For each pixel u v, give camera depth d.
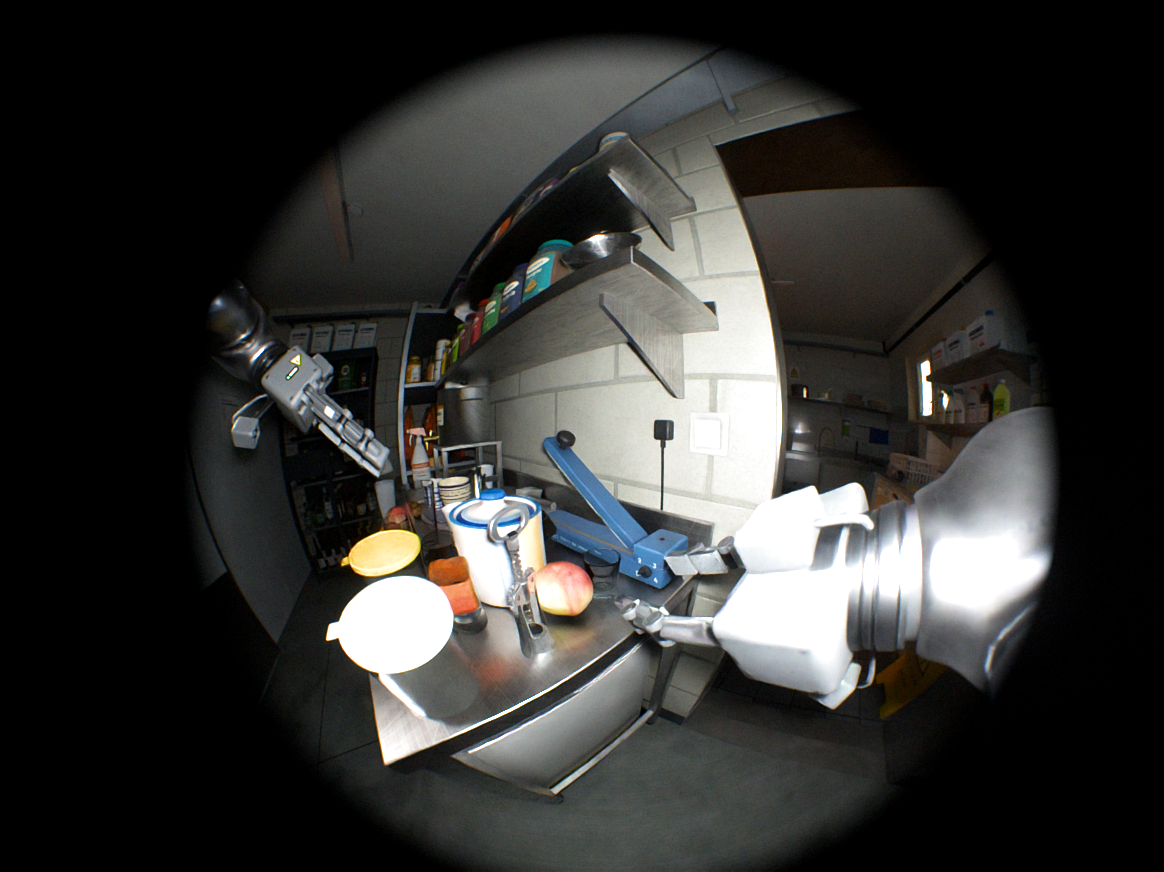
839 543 0.067
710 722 0.580
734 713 0.597
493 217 0.775
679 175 0.300
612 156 0.167
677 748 0.471
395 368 1.558
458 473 0.931
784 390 0.440
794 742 0.328
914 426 1.019
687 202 0.291
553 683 0.191
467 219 0.705
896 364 1.327
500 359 0.587
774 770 0.245
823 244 0.698
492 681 0.172
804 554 0.072
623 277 0.229
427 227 0.612
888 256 0.426
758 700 0.628
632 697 0.509
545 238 0.440
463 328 0.588
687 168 0.274
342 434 0.139
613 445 0.601
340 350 0.815
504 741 0.183
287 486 0.558
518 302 0.397
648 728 0.596
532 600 0.257
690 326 0.386
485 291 0.684
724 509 0.452
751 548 0.092
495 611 0.299
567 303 0.299
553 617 0.308
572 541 0.493
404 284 1.088
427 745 0.062
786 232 0.762
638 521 0.555
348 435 0.143
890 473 1.099
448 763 0.068
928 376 0.615
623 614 0.179
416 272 1.018
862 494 0.080
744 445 0.411
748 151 0.177
